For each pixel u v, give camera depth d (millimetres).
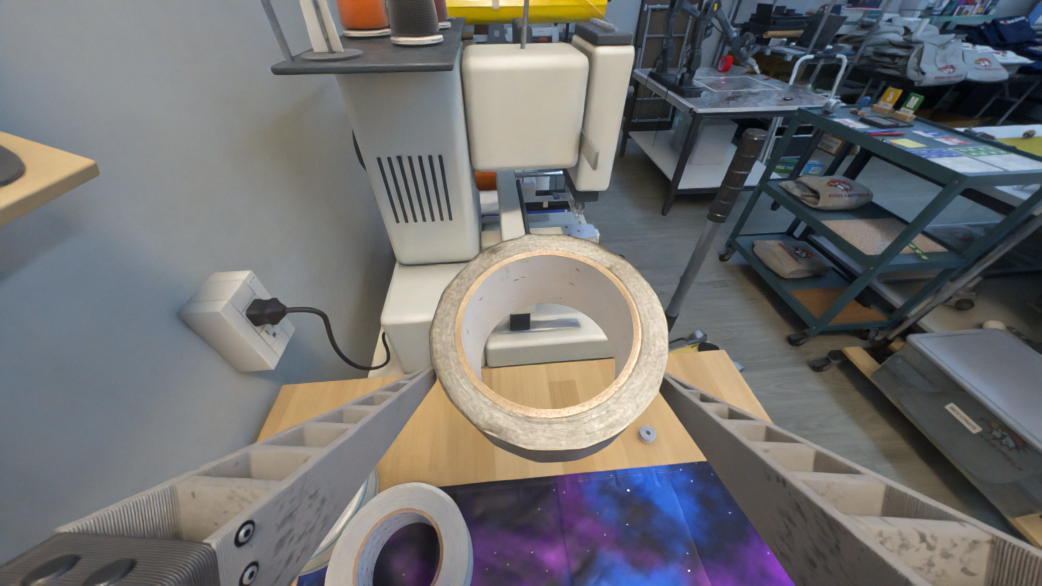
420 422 455
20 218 250
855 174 1738
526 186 853
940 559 54
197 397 382
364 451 92
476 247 666
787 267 1721
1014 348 1147
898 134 1285
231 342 401
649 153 2826
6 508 234
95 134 300
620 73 535
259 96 520
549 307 857
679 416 120
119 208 315
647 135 3140
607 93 553
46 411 257
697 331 1619
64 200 276
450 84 460
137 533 60
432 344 144
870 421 1366
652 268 2083
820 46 2582
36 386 252
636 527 366
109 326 301
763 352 1617
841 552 55
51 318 263
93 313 290
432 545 355
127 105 329
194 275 388
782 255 1790
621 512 377
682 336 1691
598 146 613
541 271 177
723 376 504
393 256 1141
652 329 139
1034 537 964
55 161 215
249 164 488
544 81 501
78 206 284
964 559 54
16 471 239
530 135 553
